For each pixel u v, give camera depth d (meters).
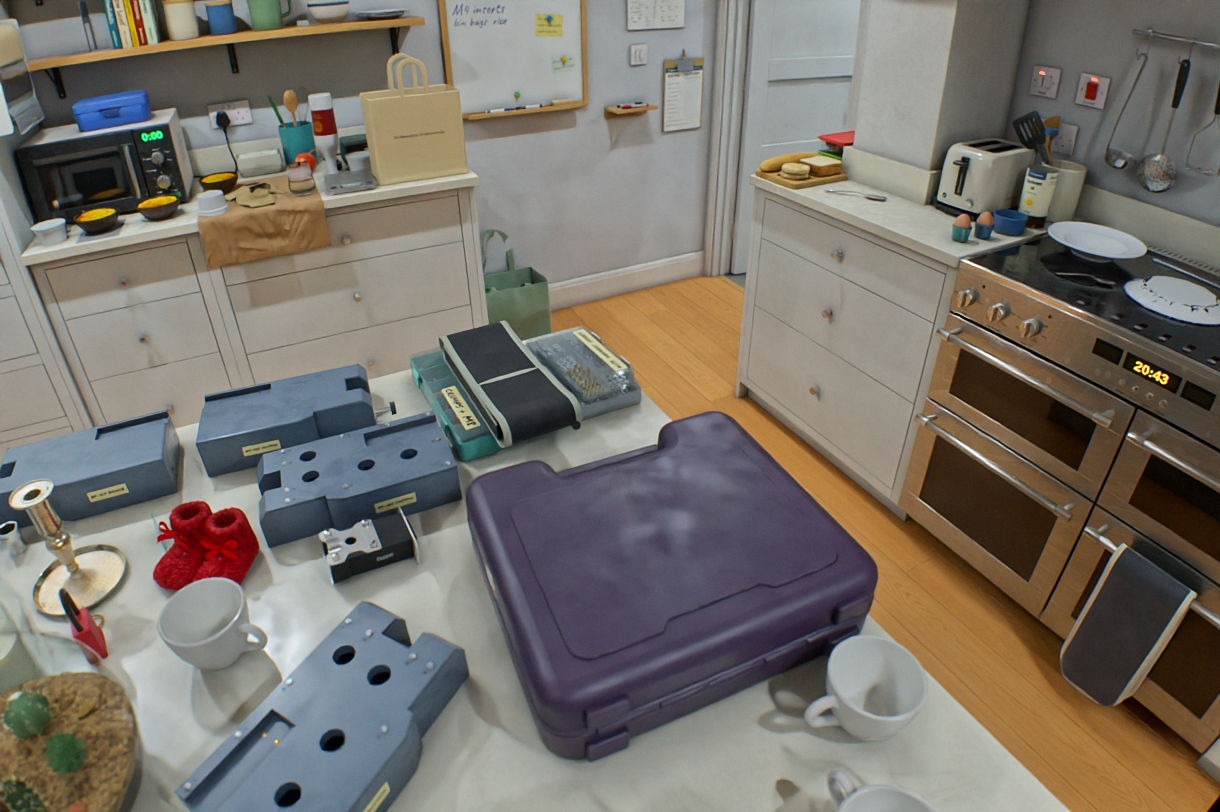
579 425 0.946
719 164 3.438
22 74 1.787
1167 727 1.374
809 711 0.565
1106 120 1.736
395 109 2.141
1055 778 1.319
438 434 0.929
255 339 2.228
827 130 3.561
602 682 0.549
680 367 2.901
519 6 2.716
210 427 0.938
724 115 3.326
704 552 0.668
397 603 0.746
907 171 1.980
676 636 0.584
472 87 2.770
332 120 2.266
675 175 3.427
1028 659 1.601
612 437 1.010
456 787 0.563
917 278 1.765
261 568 0.789
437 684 0.613
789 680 0.653
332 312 2.314
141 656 0.670
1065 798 1.274
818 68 3.360
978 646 1.650
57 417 1.999
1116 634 1.324
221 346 2.184
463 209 2.376
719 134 3.367
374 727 0.556
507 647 0.695
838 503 2.149
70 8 2.028
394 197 2.205
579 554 0.669
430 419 0.970
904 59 1.914
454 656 0.632
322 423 0.986
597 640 0.580
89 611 0.718
